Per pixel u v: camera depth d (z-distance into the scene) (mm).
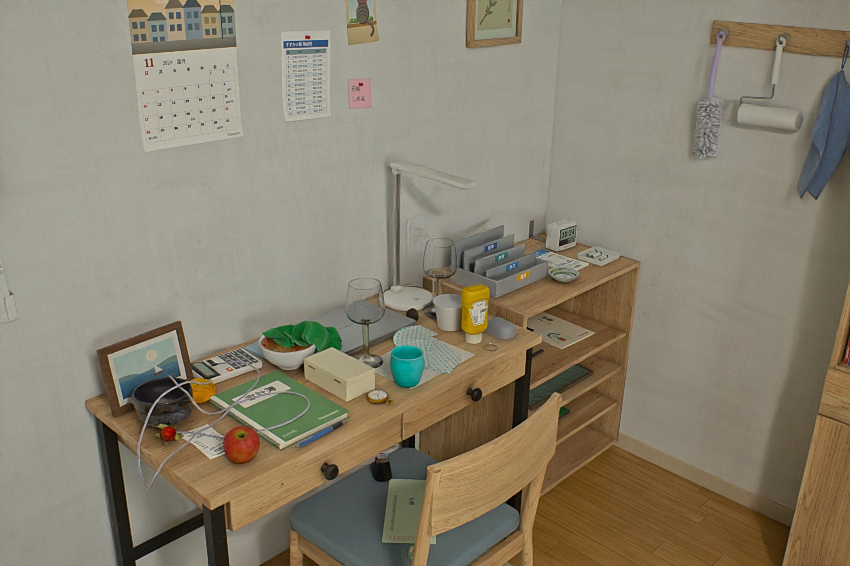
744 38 2281
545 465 1783
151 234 1829
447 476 1531
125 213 1770
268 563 2380
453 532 1869
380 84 2198
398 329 2142
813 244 2312
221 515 1549
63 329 1740
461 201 2578
